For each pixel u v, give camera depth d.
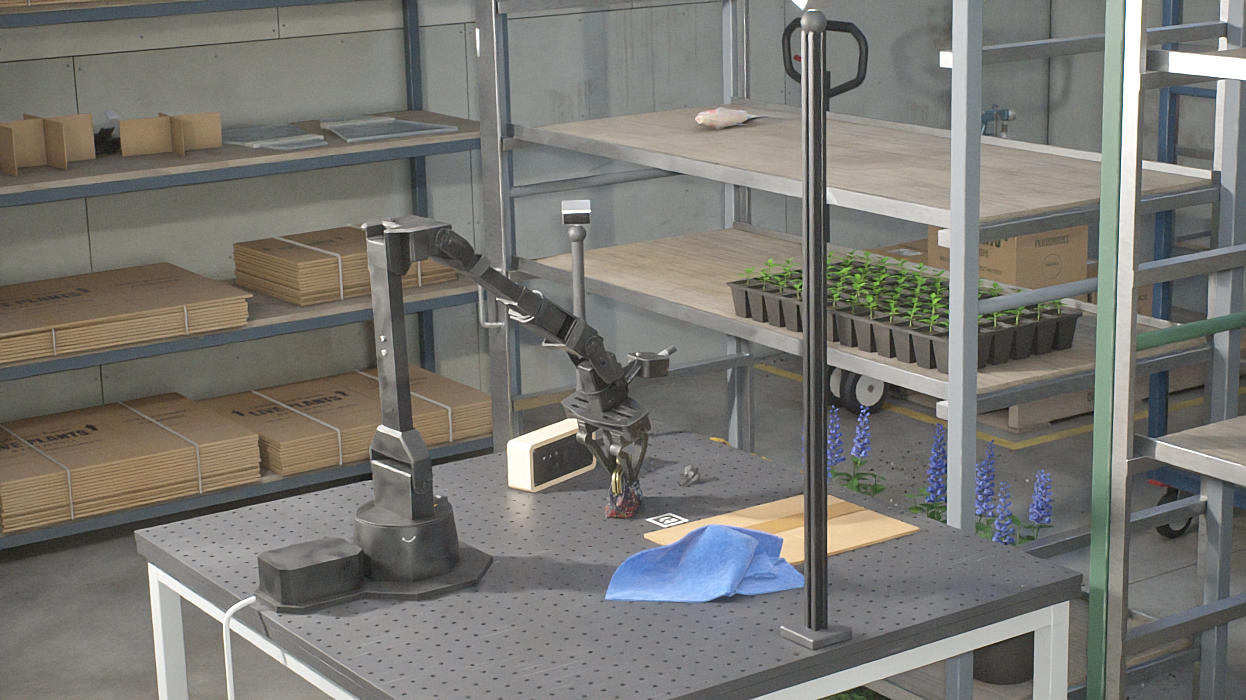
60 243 5.963
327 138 5.938
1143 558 5.385
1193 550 5.433
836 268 3.710
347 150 5.787
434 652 2.493
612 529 2.902
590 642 2.510
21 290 5.803
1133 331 2.774
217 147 5.826
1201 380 6.883
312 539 2.893
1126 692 4.584
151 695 4.702
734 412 4.475
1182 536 5.537
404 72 6.457
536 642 2.515
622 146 3.708
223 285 5.800
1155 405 5.454
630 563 2.706
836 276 3.643
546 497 3.044
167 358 6.205
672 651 2.477
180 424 5.883
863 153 3.644
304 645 2.543
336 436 5.905
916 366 3.254
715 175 3.496
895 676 3.384
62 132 5.485
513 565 2.773
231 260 6.258
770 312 3.526
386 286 2.647
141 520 5.878
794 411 6.767
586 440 2.951
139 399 6.148
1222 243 3.329
